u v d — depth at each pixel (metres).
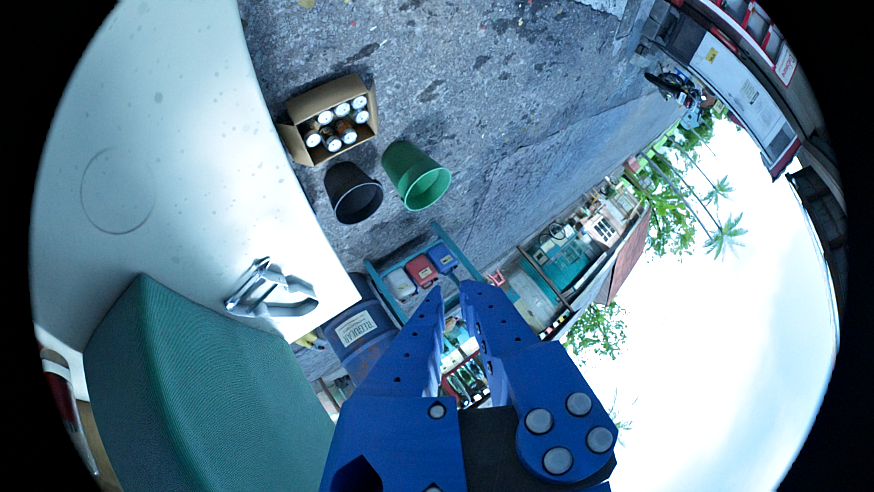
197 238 0.112
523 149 2.142
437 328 0.092
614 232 10.448
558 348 0.058
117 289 0.070
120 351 0.059
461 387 1.896
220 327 0.163
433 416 0.051
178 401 0.072
